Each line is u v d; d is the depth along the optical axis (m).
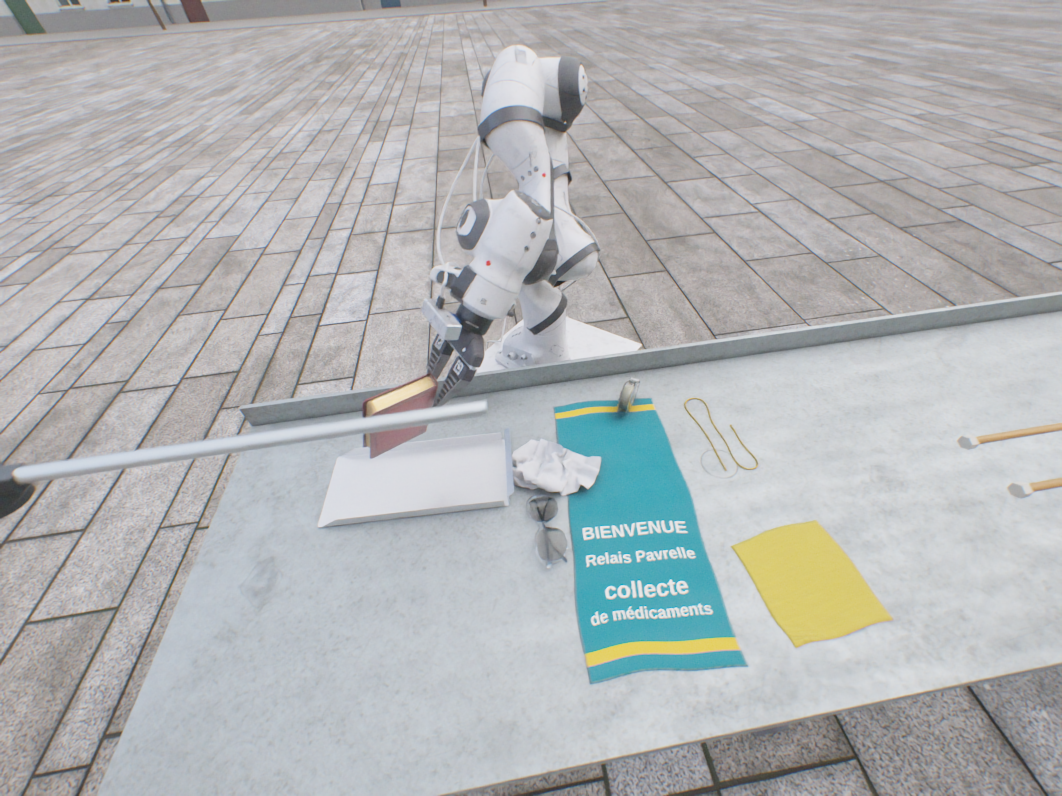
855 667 0.648
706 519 0.827
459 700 0.642
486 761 0.591
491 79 0.767
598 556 0.785
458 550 0.806
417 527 0.843
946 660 0.649
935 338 1.166
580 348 1.290
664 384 1.090
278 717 0.637
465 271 0.652
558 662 0.671
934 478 0.867
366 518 0.846
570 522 0.834
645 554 0.784
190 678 0.678
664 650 0.674
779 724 0.609
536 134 0.769
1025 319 1.205
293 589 0.769
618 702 0.631
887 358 1.120
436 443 0.974
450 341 0.723
